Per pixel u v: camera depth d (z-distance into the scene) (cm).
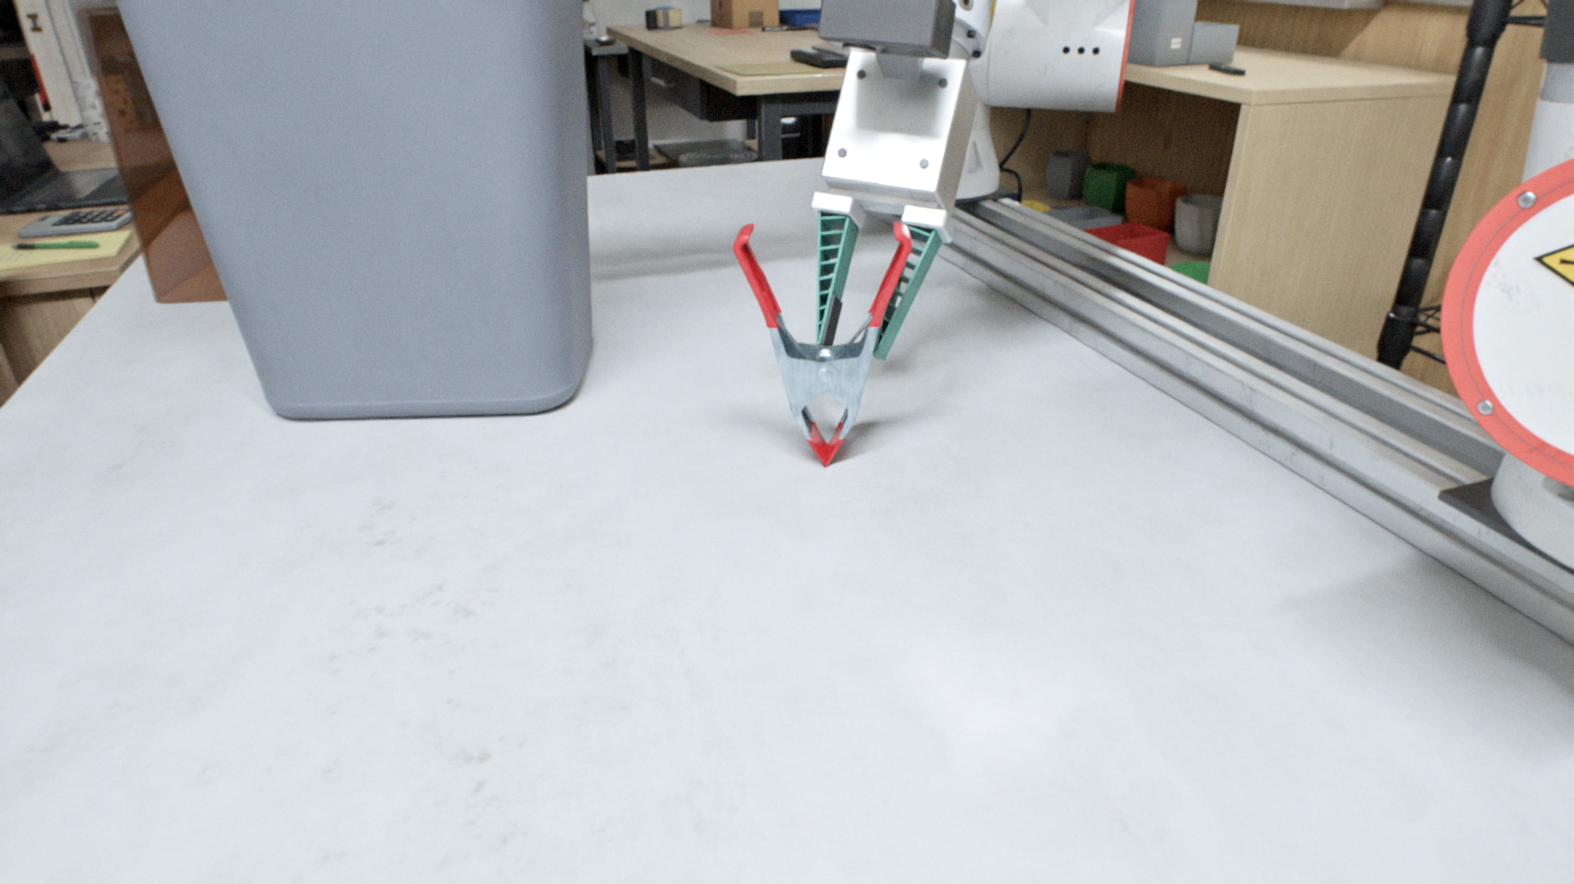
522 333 65.2
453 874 34.9
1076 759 39.8
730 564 52.5
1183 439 65.4
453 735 41.2
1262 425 63.6
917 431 66.6
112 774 39.0
